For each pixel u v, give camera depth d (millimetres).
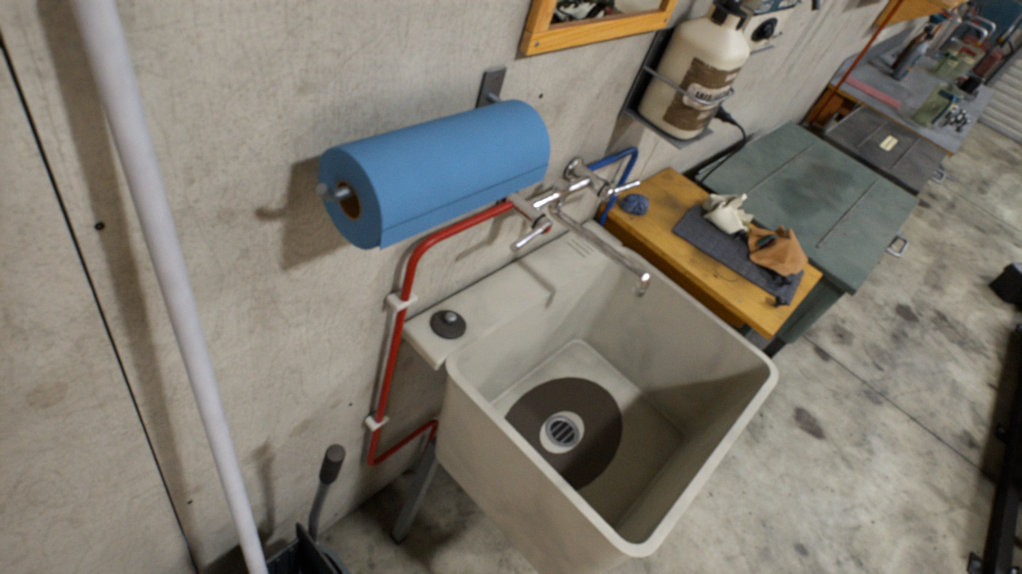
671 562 1770
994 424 2678
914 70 3183
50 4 365
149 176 418
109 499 752
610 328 1478
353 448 1281
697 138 1118
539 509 984
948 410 2654
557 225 1290
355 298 868
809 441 2278
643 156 1408
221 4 442
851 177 1910
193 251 581
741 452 2144
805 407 2405
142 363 633
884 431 2438
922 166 2167
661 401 1453
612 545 869
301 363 878
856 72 2828
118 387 630
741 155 1790
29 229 448
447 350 1010
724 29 974
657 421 1437
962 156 5213
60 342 537
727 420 1184
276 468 1060
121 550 856
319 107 577
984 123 6133
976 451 2513
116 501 766
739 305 1269
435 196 582
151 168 417
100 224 488
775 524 1969
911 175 2072
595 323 1504
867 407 2513
